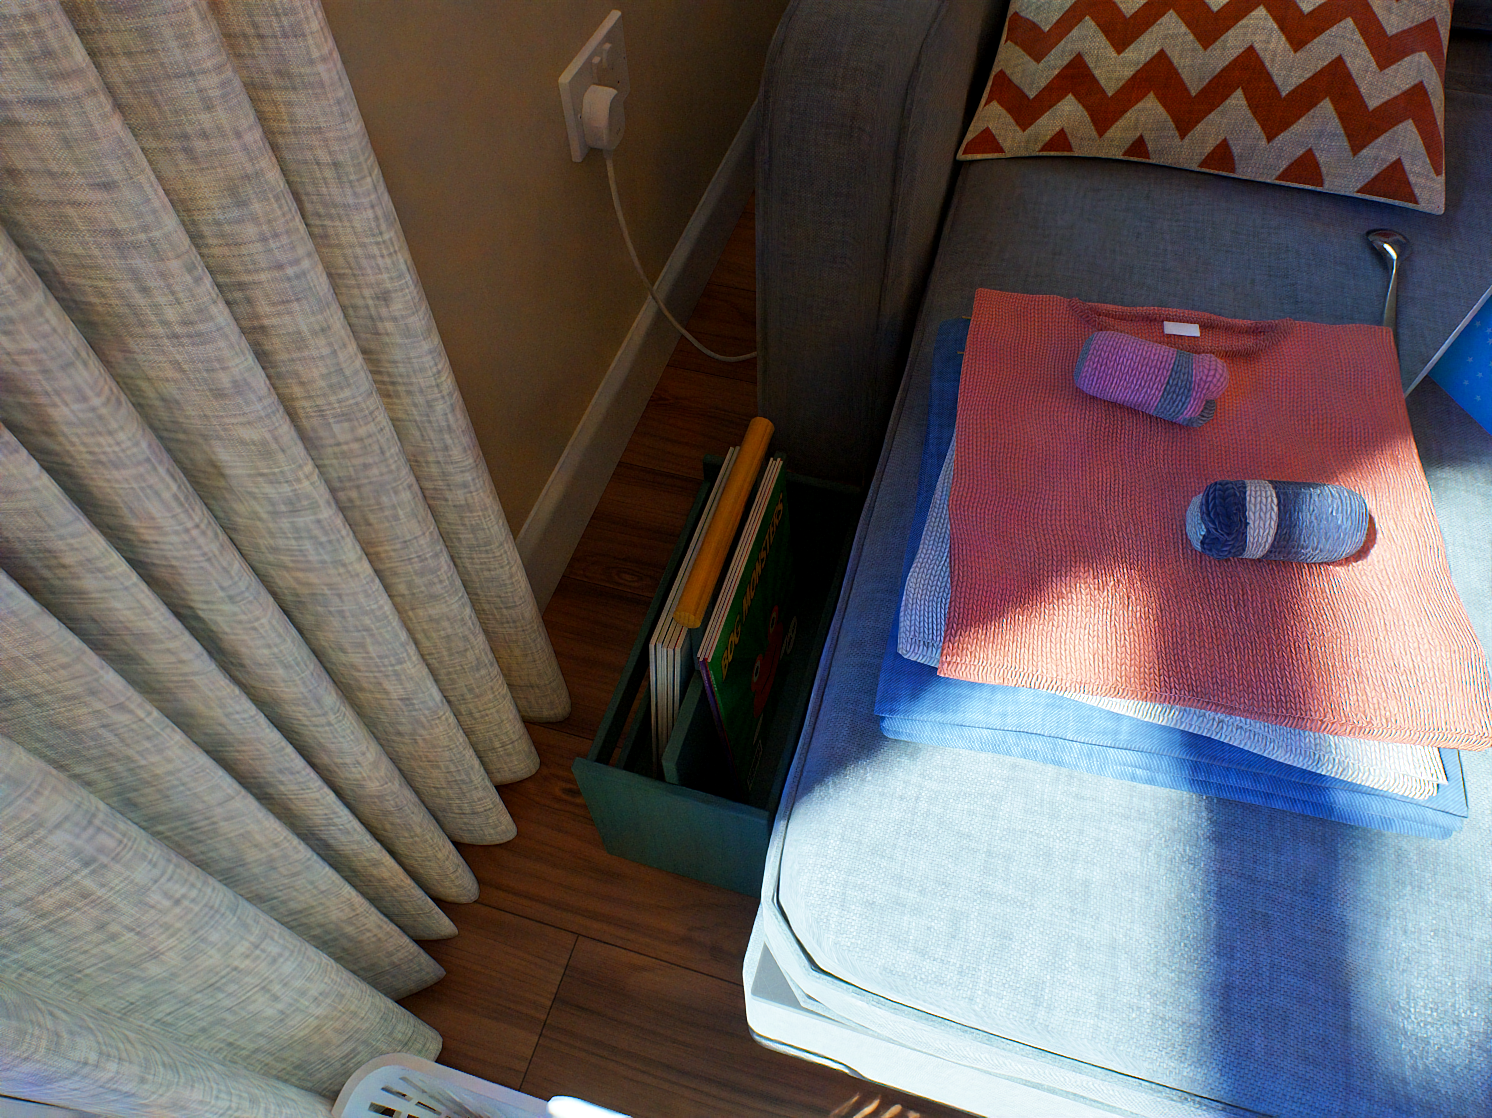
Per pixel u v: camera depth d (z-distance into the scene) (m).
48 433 0.379
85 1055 0.377
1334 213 0.834
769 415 0.994
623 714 0.860
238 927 0.505
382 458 0.573
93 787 0.456
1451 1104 0.451
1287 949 0.482
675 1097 0.825
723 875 0.891
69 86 0.322
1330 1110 0.452
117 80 0.374
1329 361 0.598
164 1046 0.449
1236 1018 0.468
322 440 0.547
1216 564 0.510
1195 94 0.826
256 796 0.597
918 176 0.781
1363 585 0.505
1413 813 0.481
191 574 0.458
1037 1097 0.590
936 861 0.513
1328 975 0.476
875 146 0.718
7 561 0.388
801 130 0.724
